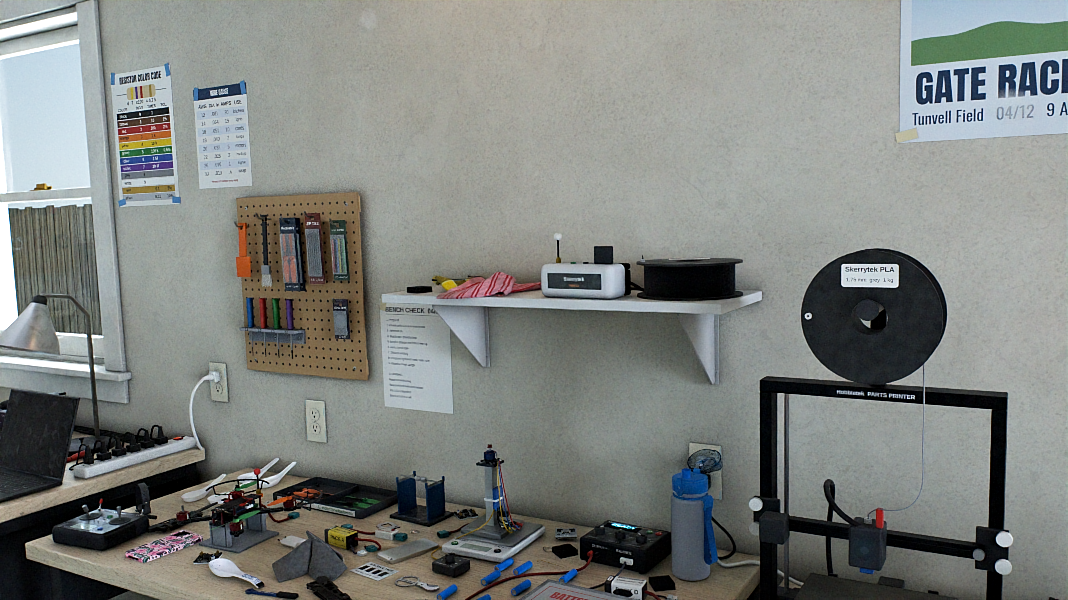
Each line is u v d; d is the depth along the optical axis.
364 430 2.310
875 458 1.664
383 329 2.240
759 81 1.699
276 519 2.089
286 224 2.325
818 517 1.730
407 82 2.121
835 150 1.641
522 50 1.953
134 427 2.806
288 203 2.331
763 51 1.689
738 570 1.718
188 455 2.573
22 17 2.865
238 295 2.498
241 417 2.545
